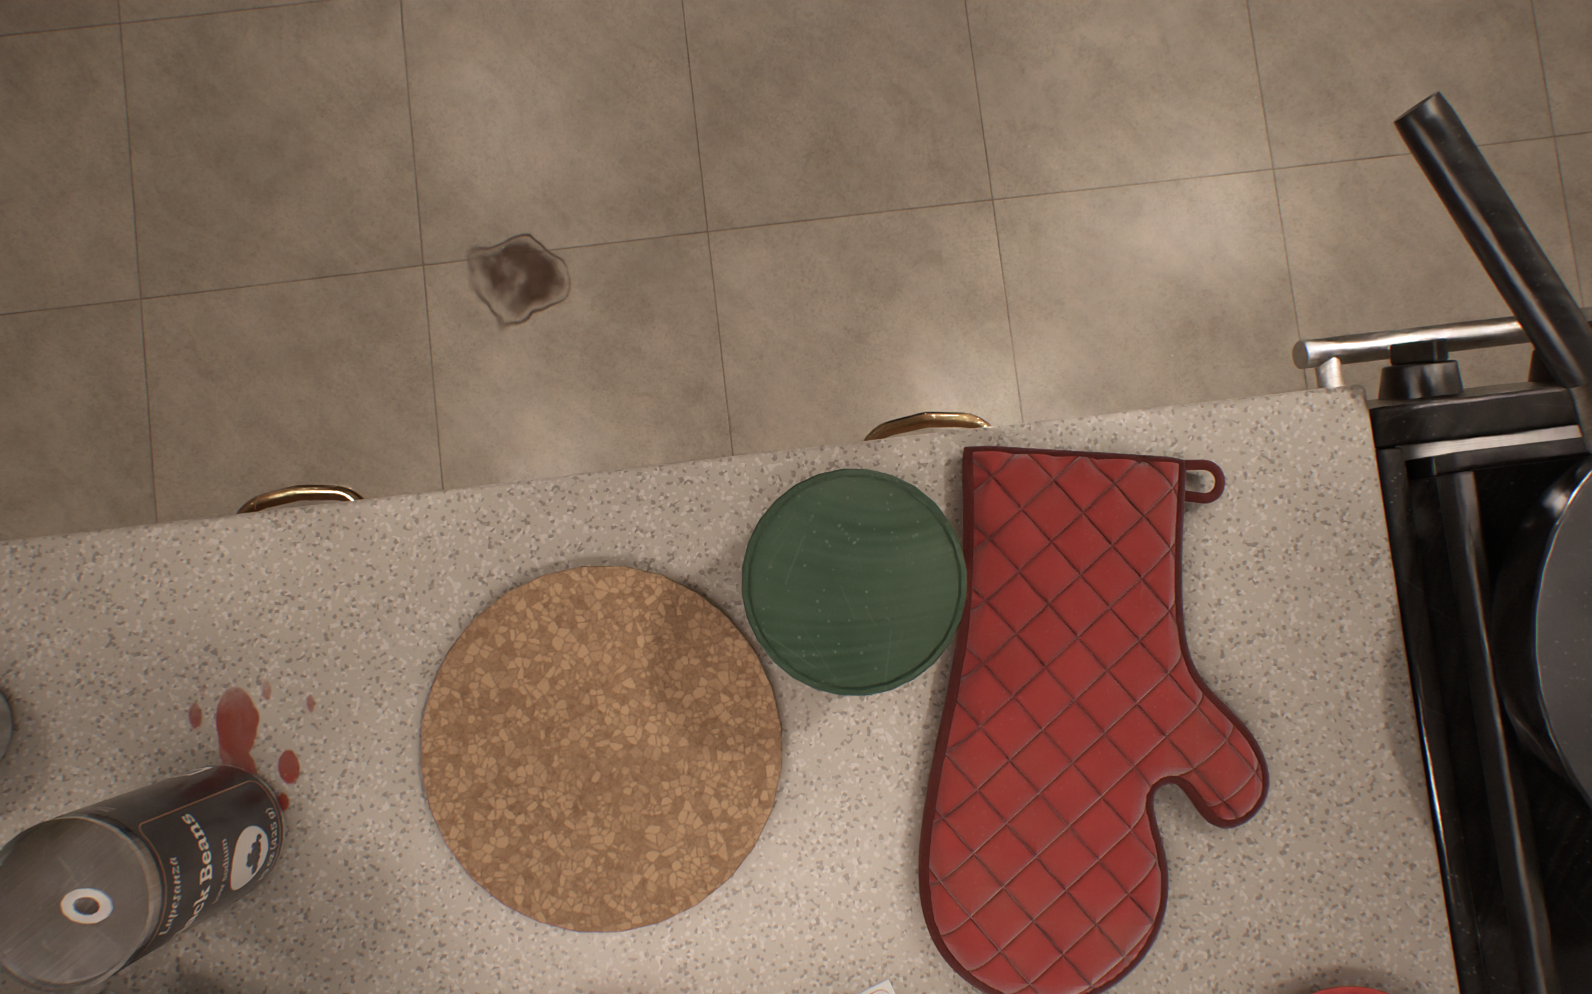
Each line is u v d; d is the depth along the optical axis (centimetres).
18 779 51.4
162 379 145.3
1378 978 50.5
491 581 52.0
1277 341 145.3
